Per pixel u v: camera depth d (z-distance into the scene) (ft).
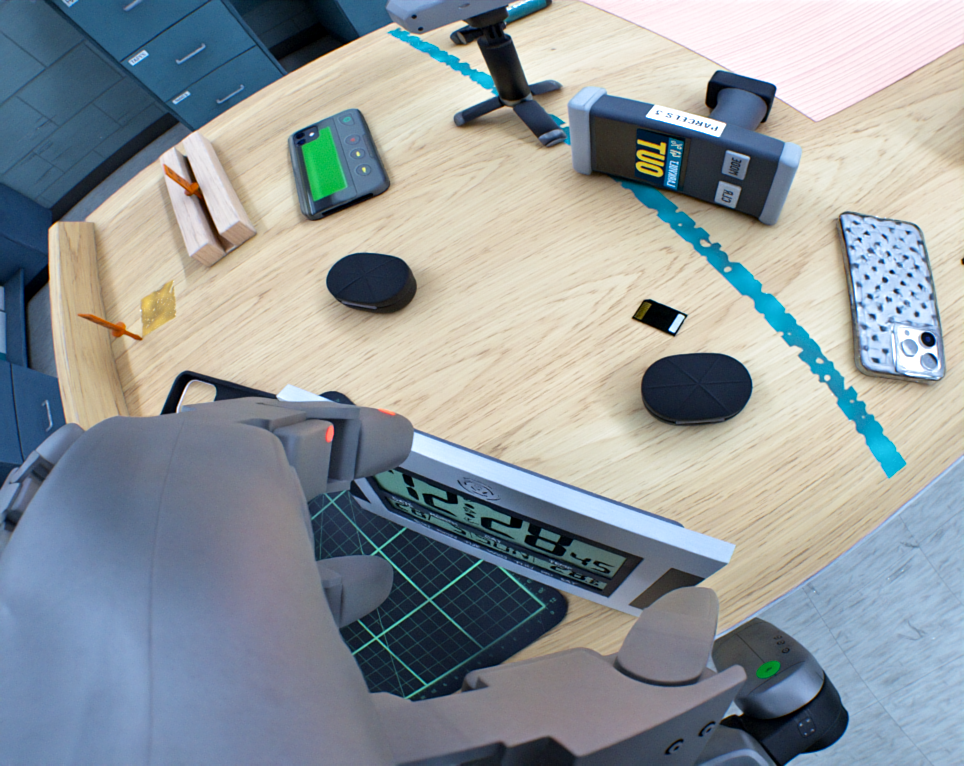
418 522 1.011
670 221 1.160
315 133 1.516
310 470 0.370
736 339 1.052
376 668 1.041
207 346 1.406
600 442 1.070
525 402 1.132
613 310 1.138
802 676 1.208
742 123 1.028
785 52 1.216
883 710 2.676
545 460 1.088
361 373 1.250
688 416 0.960
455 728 0.165
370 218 1.379
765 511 0.946
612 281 1.157
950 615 2.730
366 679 1.038
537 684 0.204
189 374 1.349
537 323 1.174
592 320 1.144
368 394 1.230
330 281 1.244
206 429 0.238
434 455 0.662
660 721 0.172
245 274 1.443
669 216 1.164
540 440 1.102
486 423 1.141
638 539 0.589
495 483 0.635
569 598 0.999
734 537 0.949
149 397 1.420
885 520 0.864
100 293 1.630
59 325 1.330
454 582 1.057
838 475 0.920
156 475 0.171
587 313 1.151
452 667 1.005
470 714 0.176
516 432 1.120
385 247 1.337
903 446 0.888
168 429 0.225
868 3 1.190
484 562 1.054
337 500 1.170
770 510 0.943
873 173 1.050
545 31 1.483
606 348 1.120
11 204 5.771
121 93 5.778
